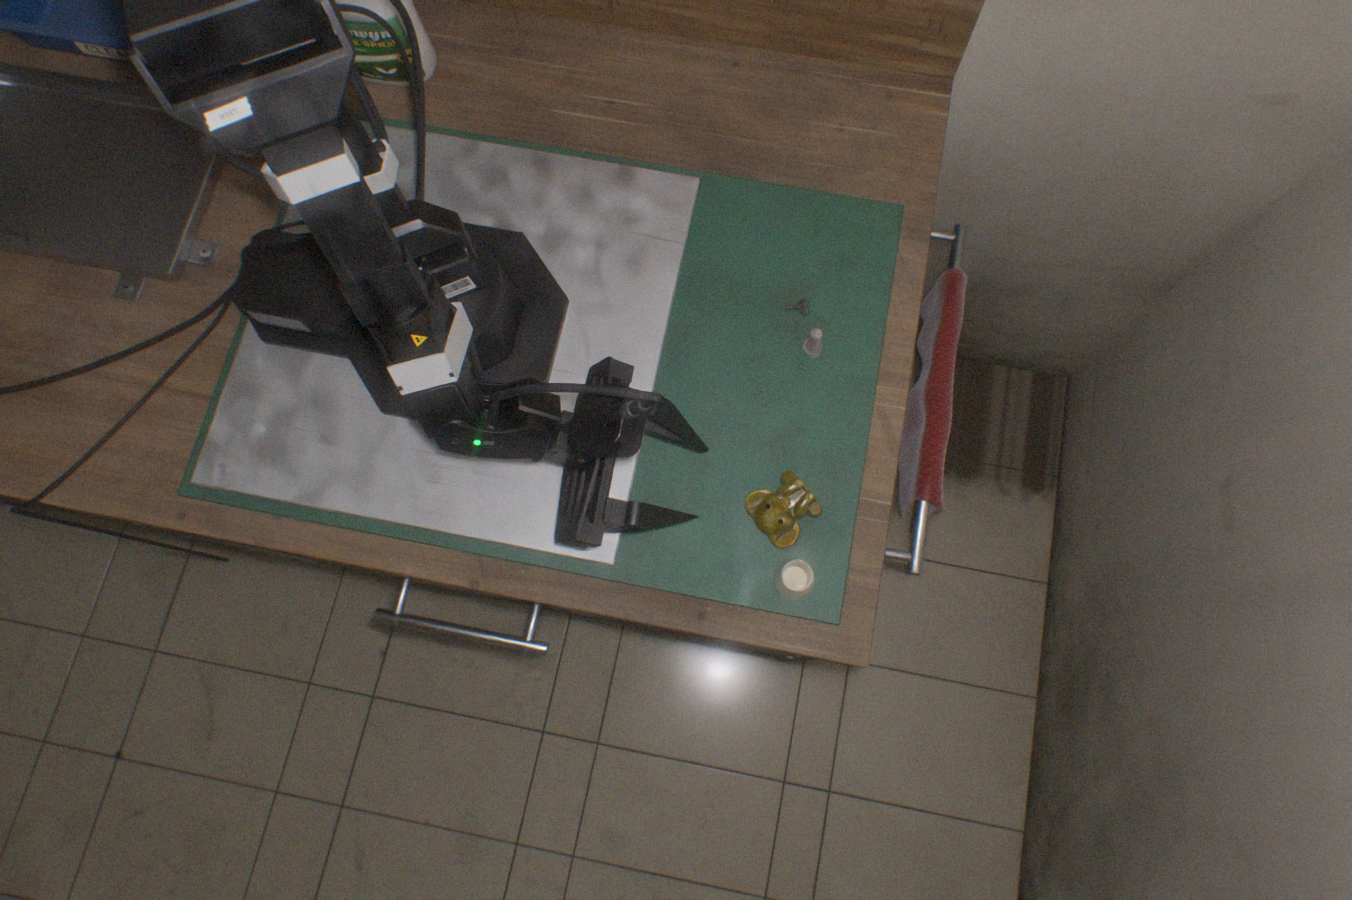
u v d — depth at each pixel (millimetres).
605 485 722
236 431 869
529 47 1000
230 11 464
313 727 1604
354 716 1608
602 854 1543
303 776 1581
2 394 895
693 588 833
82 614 1661
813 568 837
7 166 960
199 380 897
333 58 496
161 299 921
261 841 1555
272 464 860
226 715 1611
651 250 917
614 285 907
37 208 946
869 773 1574
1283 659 923
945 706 1603
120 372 900
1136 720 1215
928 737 1589
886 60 973
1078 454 1625
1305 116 959
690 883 1529
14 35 1010
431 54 970
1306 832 840
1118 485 1422
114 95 971
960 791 1564
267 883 1535
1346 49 863
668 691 1614
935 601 1653
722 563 839
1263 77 918
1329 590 872
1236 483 1077
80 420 887
